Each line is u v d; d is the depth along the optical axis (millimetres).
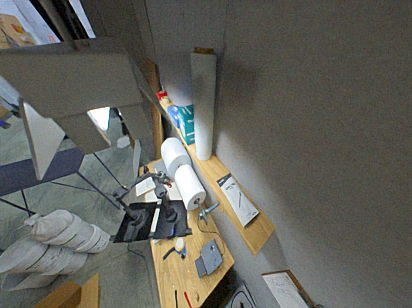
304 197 315
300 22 221
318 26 203
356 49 176
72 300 1284
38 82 102
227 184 554
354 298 281
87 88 122
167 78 1190
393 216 192
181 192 878
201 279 974
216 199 929
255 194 500
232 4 330
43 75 102
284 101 287
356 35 173
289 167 327
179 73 854
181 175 919
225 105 496
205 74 393
